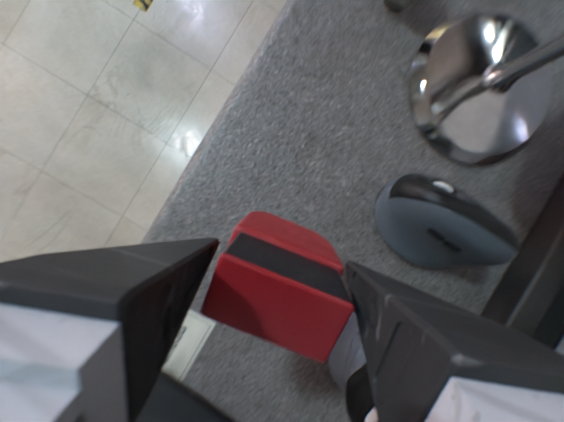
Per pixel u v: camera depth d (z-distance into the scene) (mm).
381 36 193
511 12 200
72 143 1106
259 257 76
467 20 186
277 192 191
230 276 69
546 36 204
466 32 185
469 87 183
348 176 195
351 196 196
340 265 96
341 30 190
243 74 189
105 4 1094
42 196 1105
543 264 185
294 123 190
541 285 185
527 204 208
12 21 1067
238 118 186
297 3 186
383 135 196
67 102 1098
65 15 1083
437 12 195
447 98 185
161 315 53
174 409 181
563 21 204
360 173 196
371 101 194
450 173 202
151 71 1121
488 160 197
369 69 193
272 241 94
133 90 1118
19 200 1098
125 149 1126
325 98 191
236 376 194
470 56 183
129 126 1123
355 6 190
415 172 199
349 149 194
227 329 192
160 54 1121
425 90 186
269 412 198
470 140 189
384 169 197
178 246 72
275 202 191
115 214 1133
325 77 190
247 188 189
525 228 209
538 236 199
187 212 186
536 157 207
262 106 187
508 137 191
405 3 183
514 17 201
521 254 203
